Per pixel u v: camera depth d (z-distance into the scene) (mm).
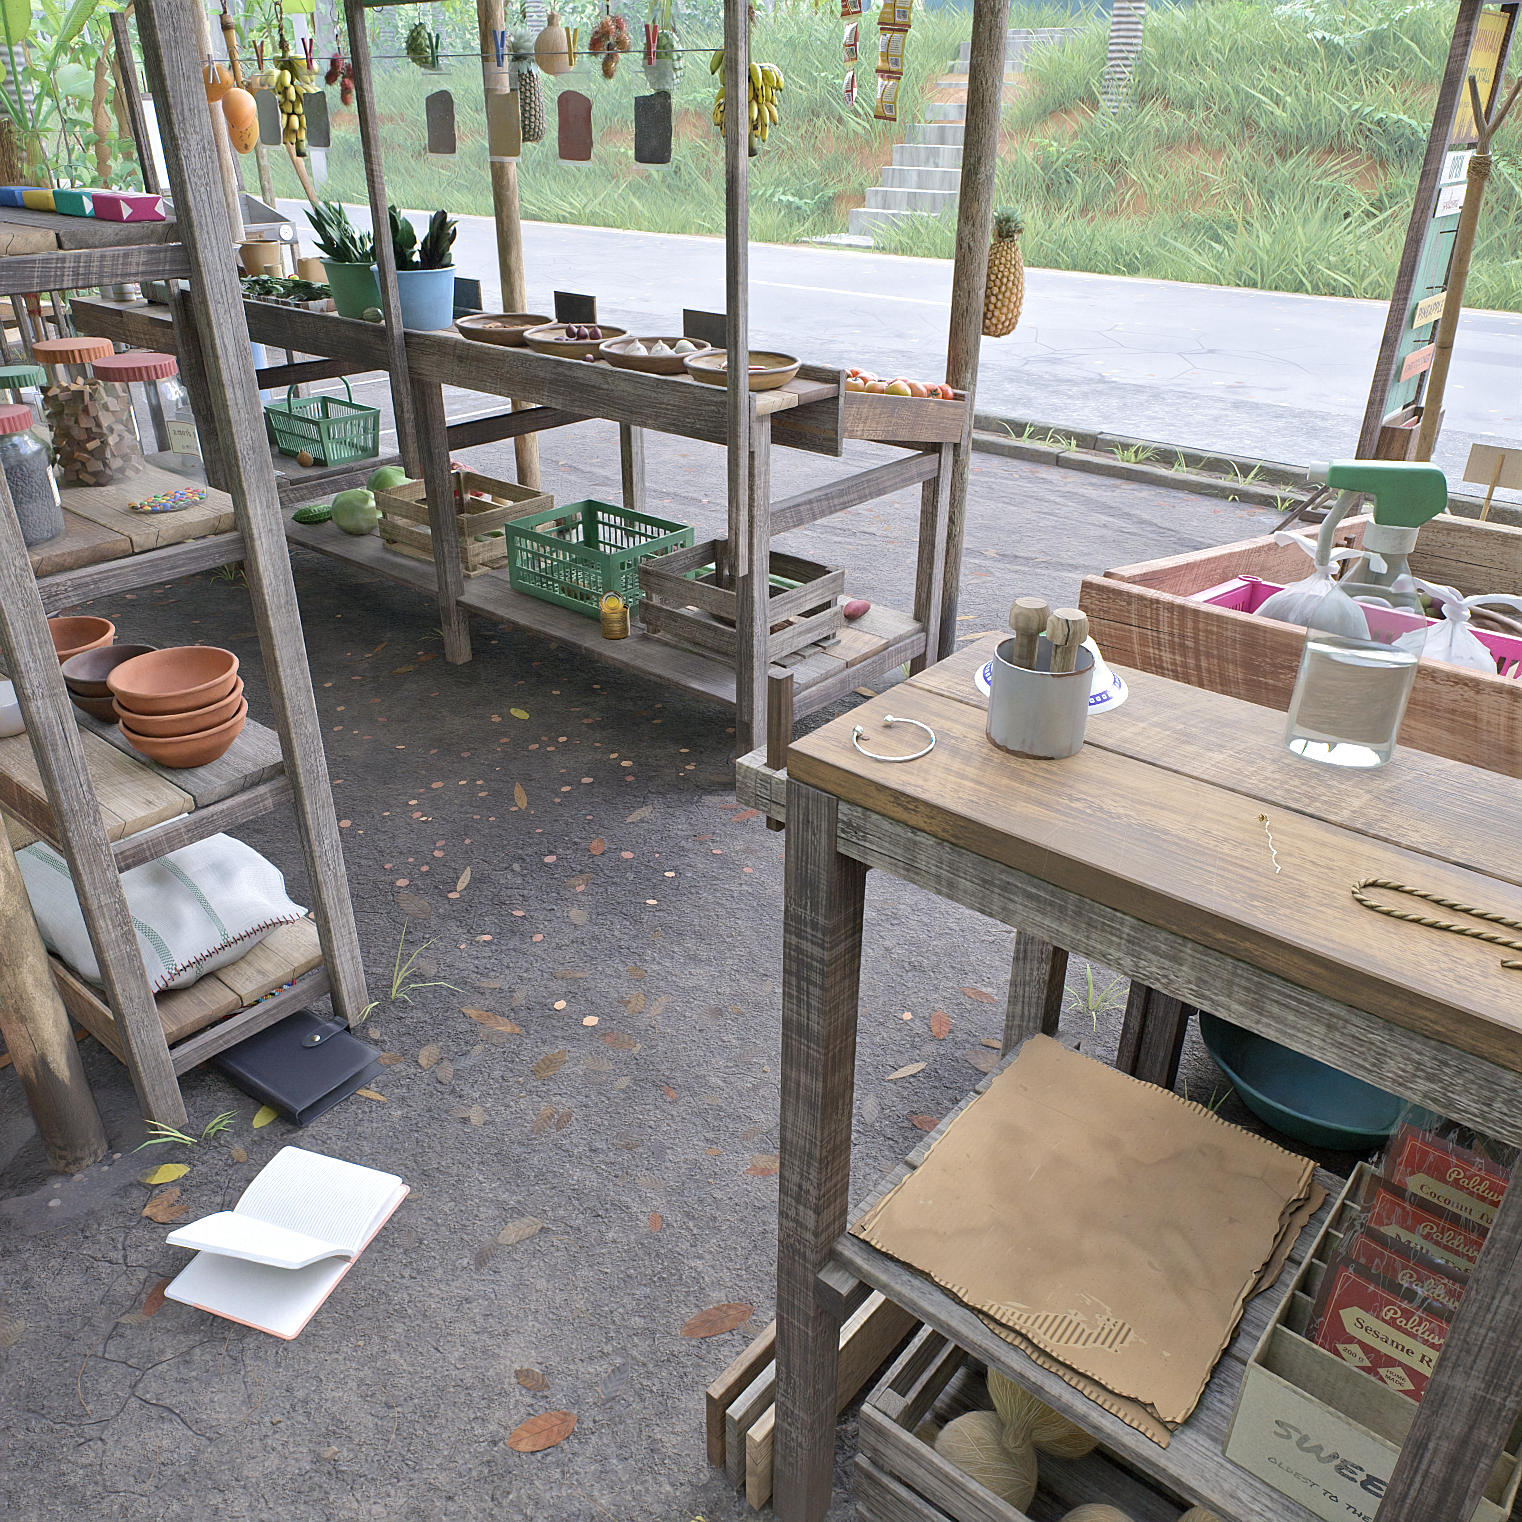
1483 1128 711
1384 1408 963
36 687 1588
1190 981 805
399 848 2699
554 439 5918
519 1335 1641
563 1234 1787
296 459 4565
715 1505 1444
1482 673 1088
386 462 4595
